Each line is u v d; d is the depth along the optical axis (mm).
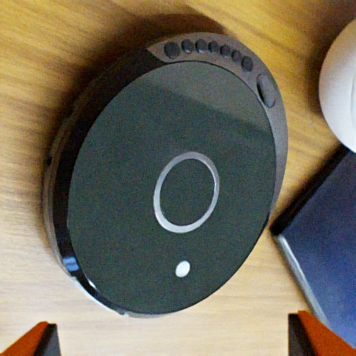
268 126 257
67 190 193
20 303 220
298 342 86
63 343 239
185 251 240
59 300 232
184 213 234
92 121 194
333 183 329
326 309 356
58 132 202
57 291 231
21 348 87
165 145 218
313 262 332
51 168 198
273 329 344
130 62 203
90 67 217
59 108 212
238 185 253
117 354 262
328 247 339
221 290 302
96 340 251
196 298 251
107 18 217
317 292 344
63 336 238
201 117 228
